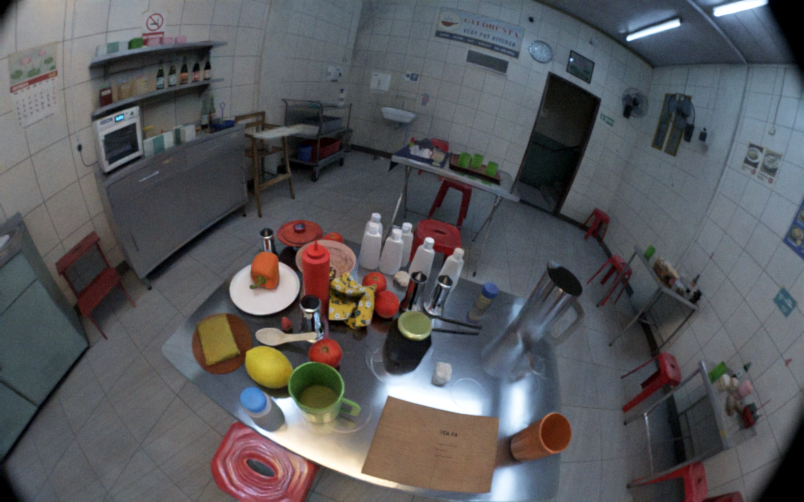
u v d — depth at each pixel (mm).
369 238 645
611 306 1917
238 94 1777
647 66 1525
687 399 649
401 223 2414
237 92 1753
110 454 306
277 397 374
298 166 3187
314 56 2482
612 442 773
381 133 3845
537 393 445
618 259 1844
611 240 2836
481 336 573
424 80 3172
